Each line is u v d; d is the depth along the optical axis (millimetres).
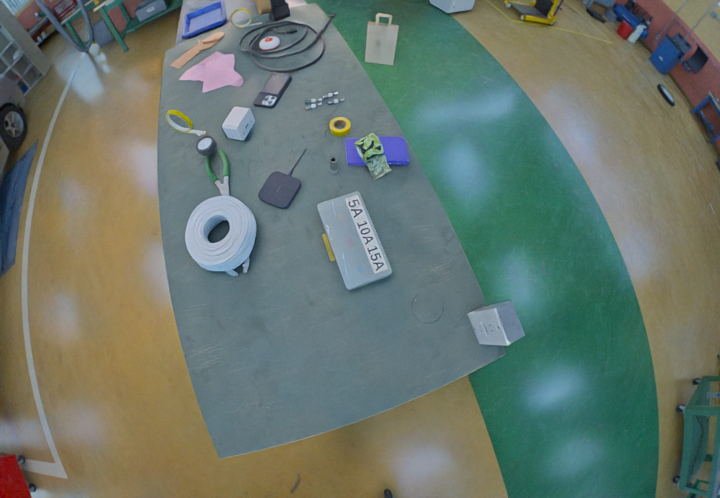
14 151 1702
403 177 670
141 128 1667
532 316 1383
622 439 1155
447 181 1580
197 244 553
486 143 1674
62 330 1248
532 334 1357
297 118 712
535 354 1327
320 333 569
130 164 1578
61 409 1093
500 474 1149
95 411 1134
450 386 1284
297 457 1170
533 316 1383
